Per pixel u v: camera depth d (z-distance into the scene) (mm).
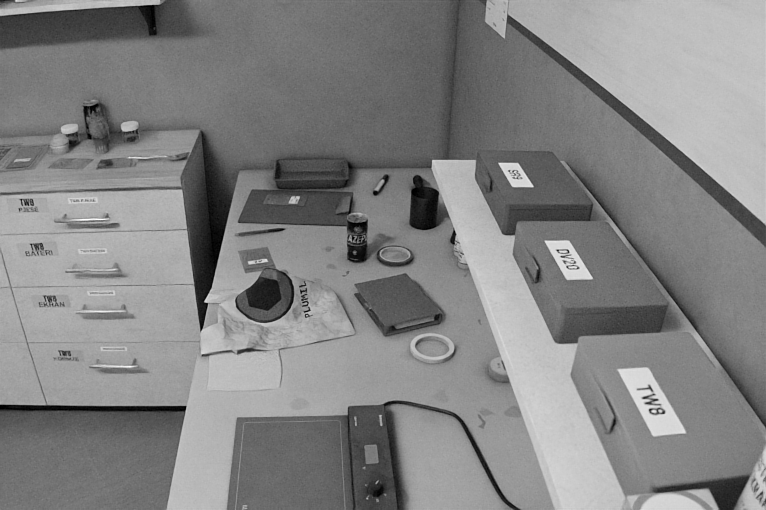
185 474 1165
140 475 2161
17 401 2285
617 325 736
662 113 844
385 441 1215
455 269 1789
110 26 2020
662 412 578
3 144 2105
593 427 633
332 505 1116
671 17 800
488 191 1010
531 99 1397
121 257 2022
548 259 804
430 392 1376
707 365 635
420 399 1358
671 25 802
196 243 2137
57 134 2027
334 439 1249
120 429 2337
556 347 740
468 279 1748
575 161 1164
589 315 726
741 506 473
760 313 647
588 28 1072
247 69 2137
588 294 740
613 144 1003
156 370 2254
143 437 2311
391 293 1625
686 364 637
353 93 2209
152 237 1996
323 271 1762
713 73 716
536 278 795
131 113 2175
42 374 2229
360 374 1419
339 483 1158
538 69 1342
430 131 2298
